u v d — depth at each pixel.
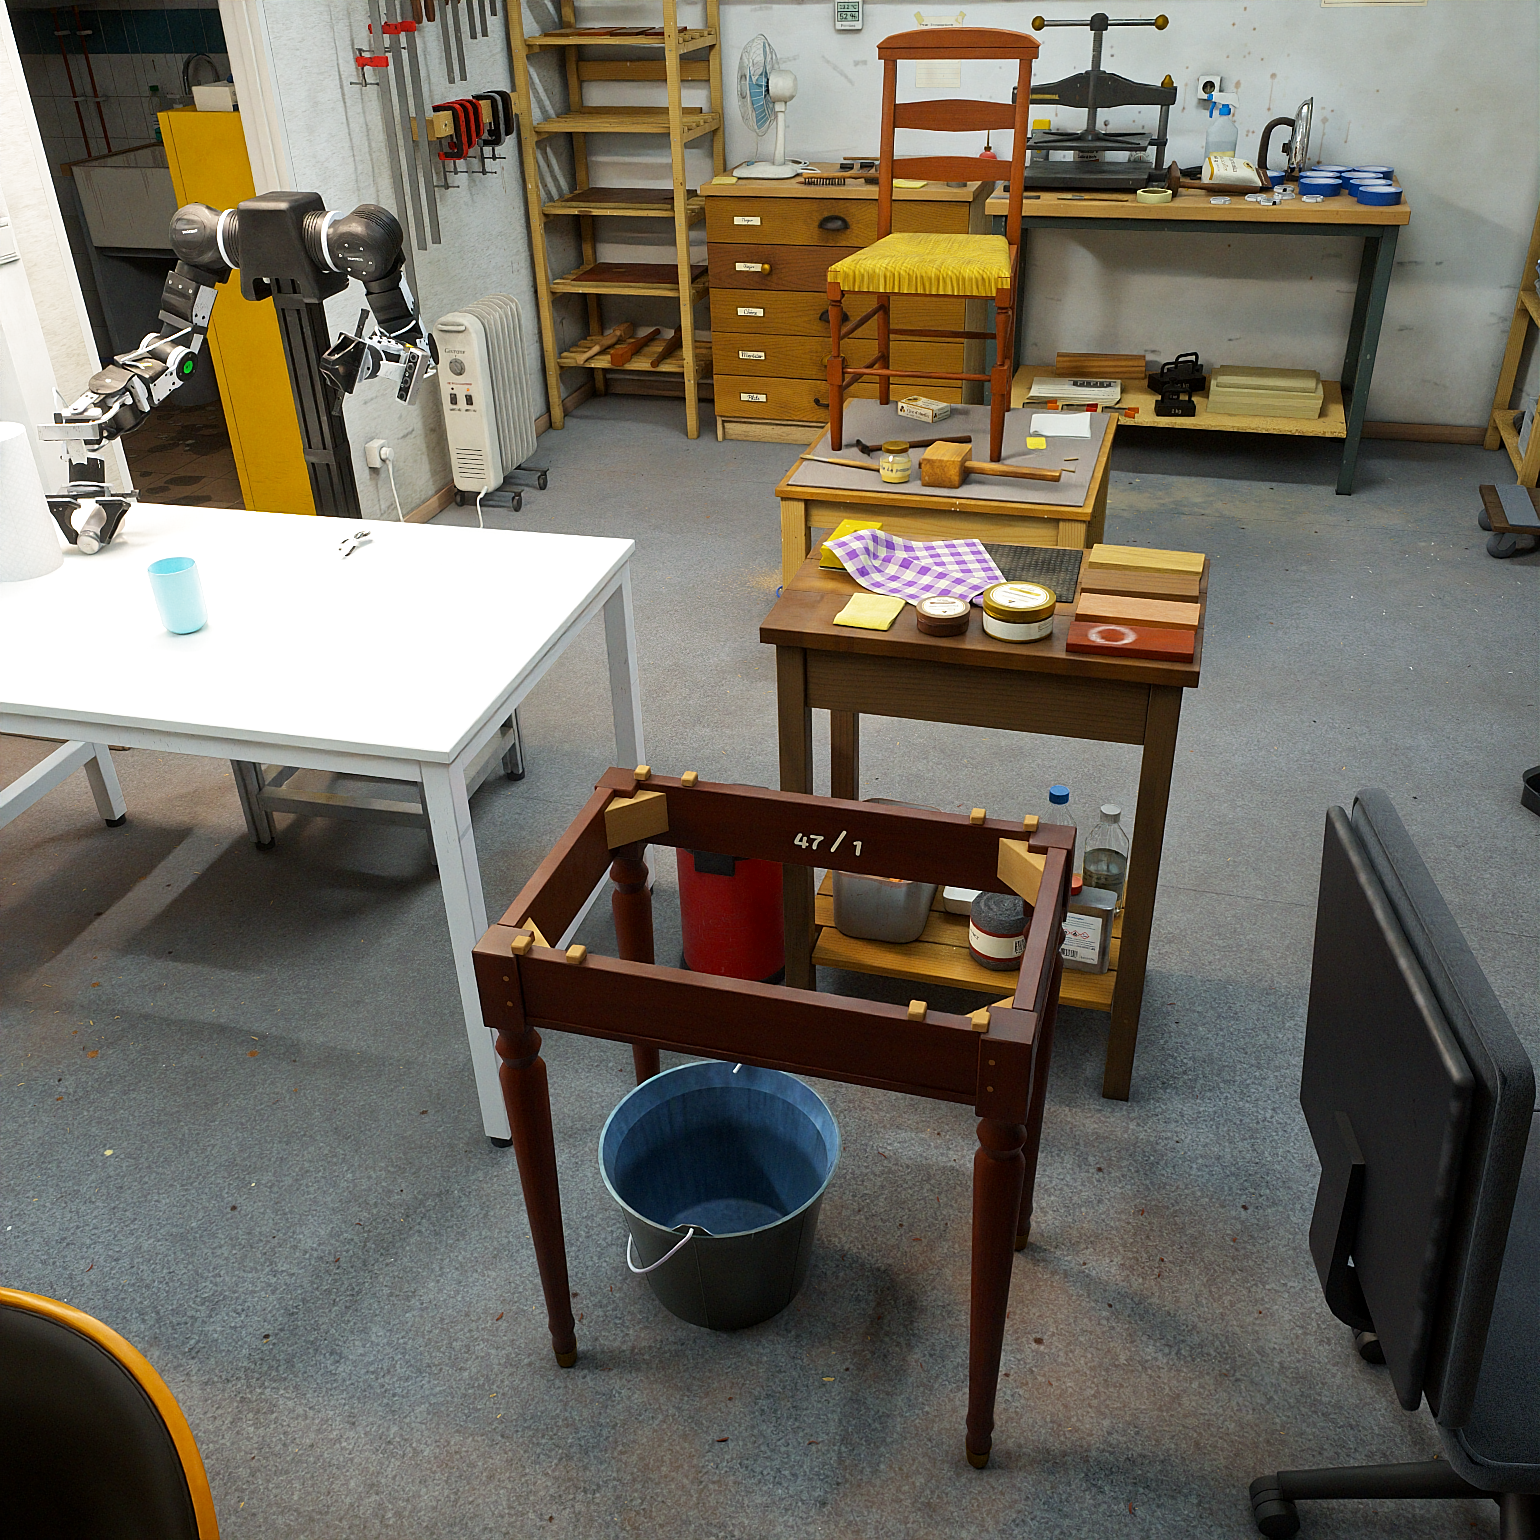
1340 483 4.555
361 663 2.113
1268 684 3.511
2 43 2.815
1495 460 4.800
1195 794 3.098
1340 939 1.419
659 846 2.985
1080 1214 2.129
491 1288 2.045
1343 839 1.394
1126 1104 2.318
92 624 2.255
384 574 2.392
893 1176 2.202
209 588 2.363
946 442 3.479
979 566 2.203
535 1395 1.896
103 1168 2.261
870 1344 1.949
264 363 4.269
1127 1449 1.808
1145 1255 2.062
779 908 2.526
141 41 5.550
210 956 2.712
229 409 4.386
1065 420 3.802
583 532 4.477
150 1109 2.369
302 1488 1.794
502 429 4.580
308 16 3.716
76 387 3.108
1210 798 3.083
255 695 2.036
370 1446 1.840
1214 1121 2.281
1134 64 4.655
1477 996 1.160
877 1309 1.996
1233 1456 1.796
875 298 4.757
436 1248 2.108
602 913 2.793
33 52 5.698
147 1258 2.107
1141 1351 1.928
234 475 5.019
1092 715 2.001
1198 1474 1.777
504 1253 2.097
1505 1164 1.125
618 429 5.336
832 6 4.817
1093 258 4.984
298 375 2.623
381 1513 1.763
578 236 5.427
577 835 1.753
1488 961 2.597
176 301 2.559
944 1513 1.743
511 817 3.095
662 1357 1.940
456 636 2.182
